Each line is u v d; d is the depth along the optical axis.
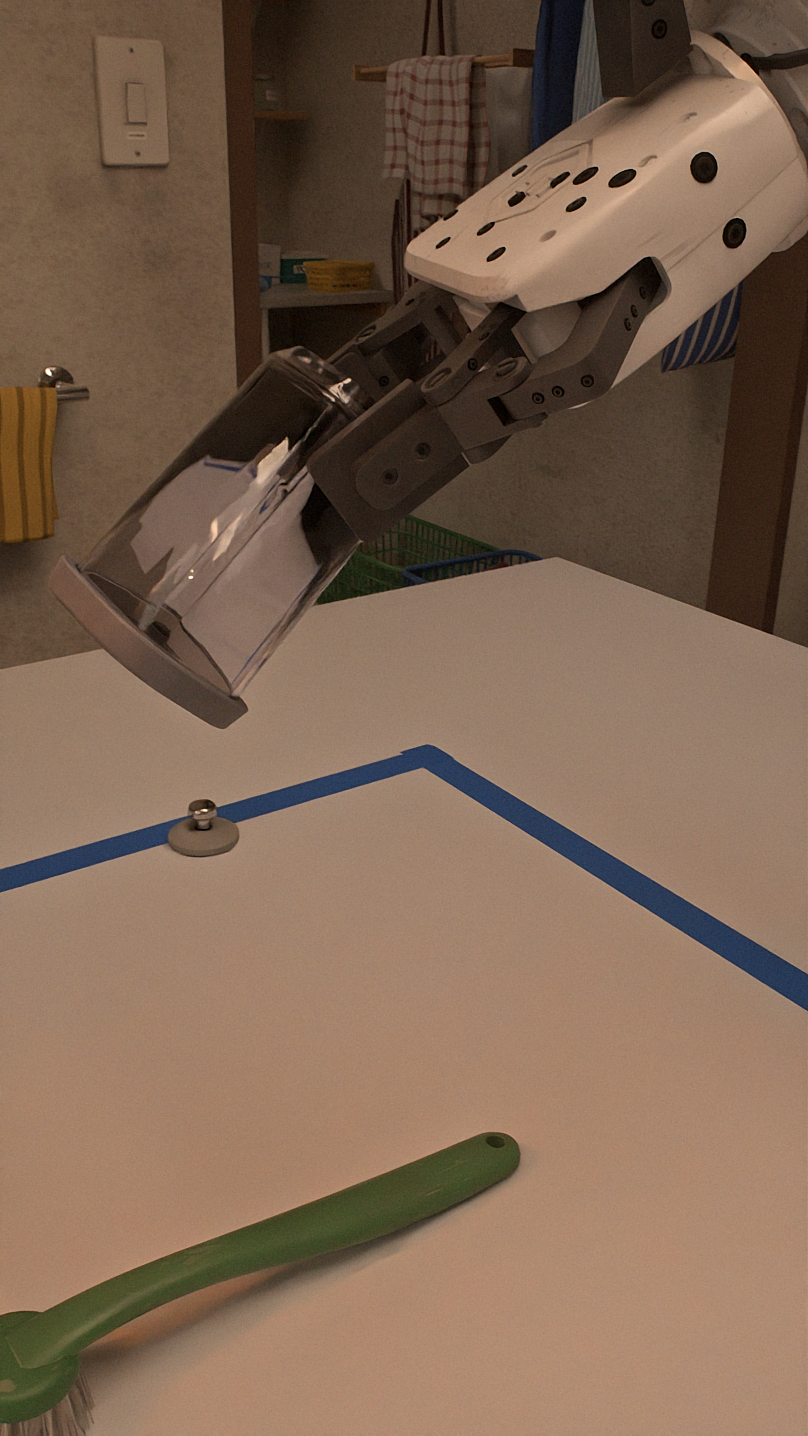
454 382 0.355
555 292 0.347
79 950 0.698
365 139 3.759
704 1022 0.645
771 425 2.082
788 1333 0.473
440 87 2.830
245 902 0.745
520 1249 0.508
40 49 1.236
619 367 0.341
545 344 0.372
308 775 0.902
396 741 0.957
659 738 0.968
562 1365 0.459
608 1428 0.436
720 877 0.778
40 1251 0.504
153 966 0.684
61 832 0.821
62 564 0.382
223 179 1.384
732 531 2.201
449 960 0.693
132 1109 0.581
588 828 0.834
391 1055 0.618
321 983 0.672
